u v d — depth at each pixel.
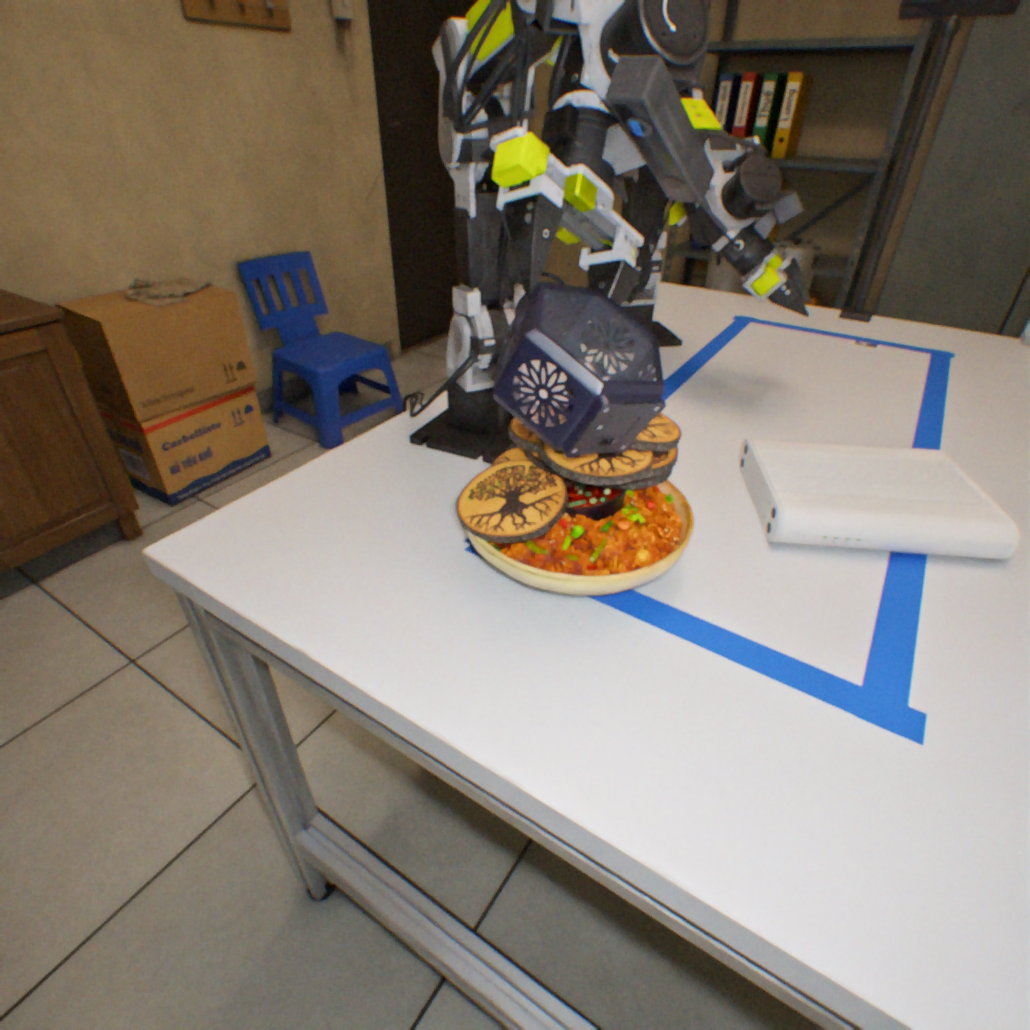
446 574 0.545
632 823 0.357
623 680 0.446
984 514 0.561
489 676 0.448
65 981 0.873
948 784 0.379
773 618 0.502
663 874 0.333
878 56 2.421
